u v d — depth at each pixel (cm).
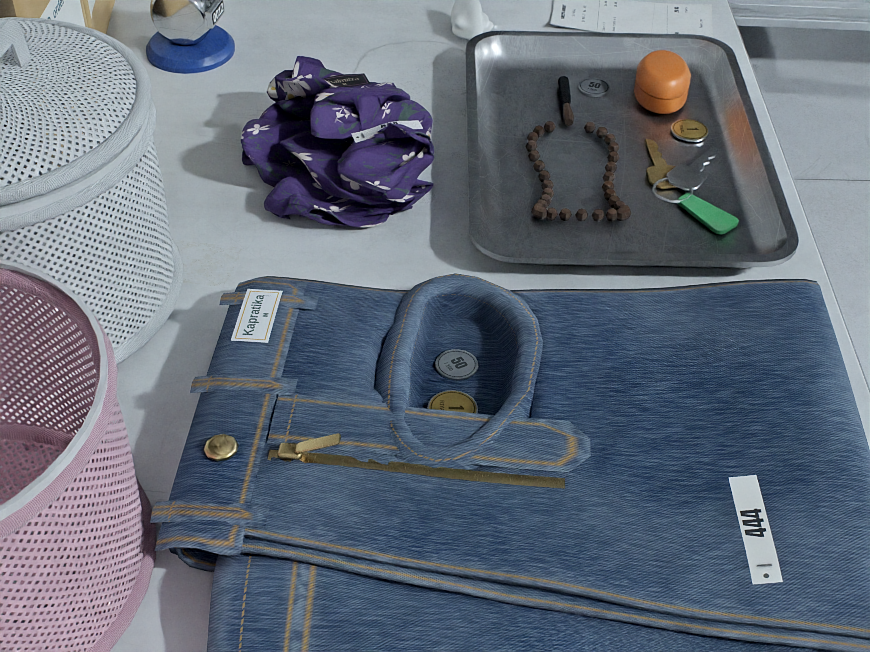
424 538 54.4
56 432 61.2
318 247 74.2
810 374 61.3
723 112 85.1
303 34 93.7
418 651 51.1
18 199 56.1
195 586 55.6
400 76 89.3
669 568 53.8
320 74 80.9
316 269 72.6
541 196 76.7
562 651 51.2
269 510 55.0
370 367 62.5
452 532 54.7
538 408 60.6
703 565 53.8
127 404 64.1
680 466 57.8
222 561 53.8
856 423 59.1
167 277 70.5
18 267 53.3
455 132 83.9
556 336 64.5
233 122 84.3
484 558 53.9
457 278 68.4
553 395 61.3
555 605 52.9
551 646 51.4
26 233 57.9
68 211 58.3
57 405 59.8
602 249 74.1
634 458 58.2
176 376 65.7
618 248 74.2
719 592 52.8
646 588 53.2
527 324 65.0
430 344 66.5
